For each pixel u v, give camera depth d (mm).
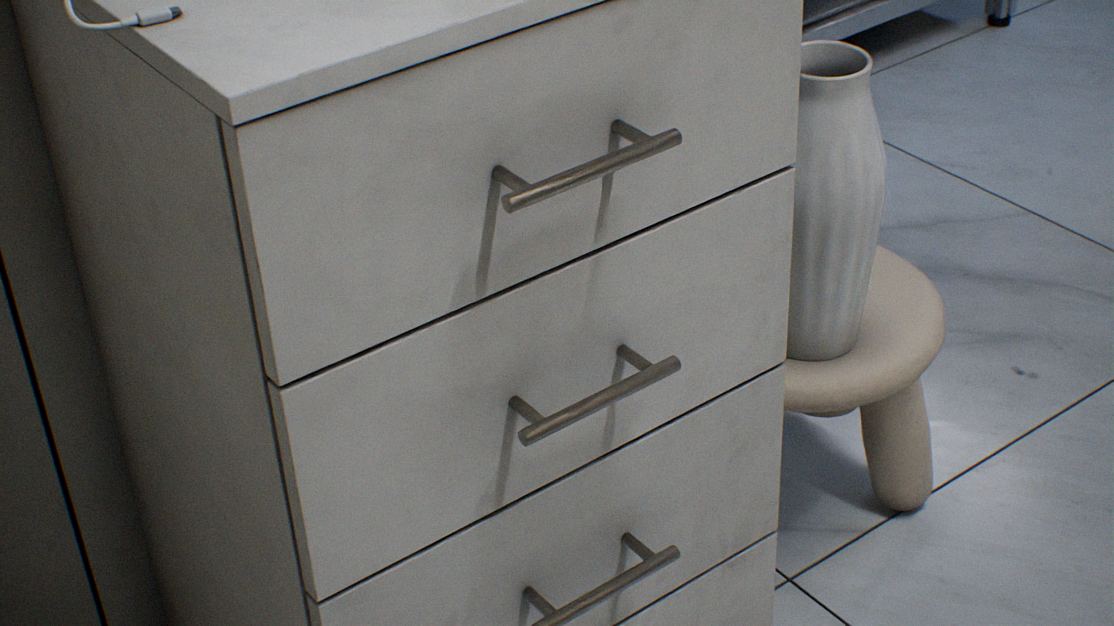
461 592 1137
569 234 1045
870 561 1665
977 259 2156
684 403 1202
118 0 959
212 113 864
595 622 1255
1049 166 2367
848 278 1406
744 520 1323
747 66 1081
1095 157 2385
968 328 2019
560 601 1214
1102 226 2216
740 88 1087
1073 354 1962
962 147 2429
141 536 1397
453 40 913
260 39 900
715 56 1057
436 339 1012
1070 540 1679
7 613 1343
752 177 1136
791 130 1140
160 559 1380
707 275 1152
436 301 998
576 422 1133
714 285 1162
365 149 911
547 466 1135
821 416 1480
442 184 959
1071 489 1748
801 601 1620
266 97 851
